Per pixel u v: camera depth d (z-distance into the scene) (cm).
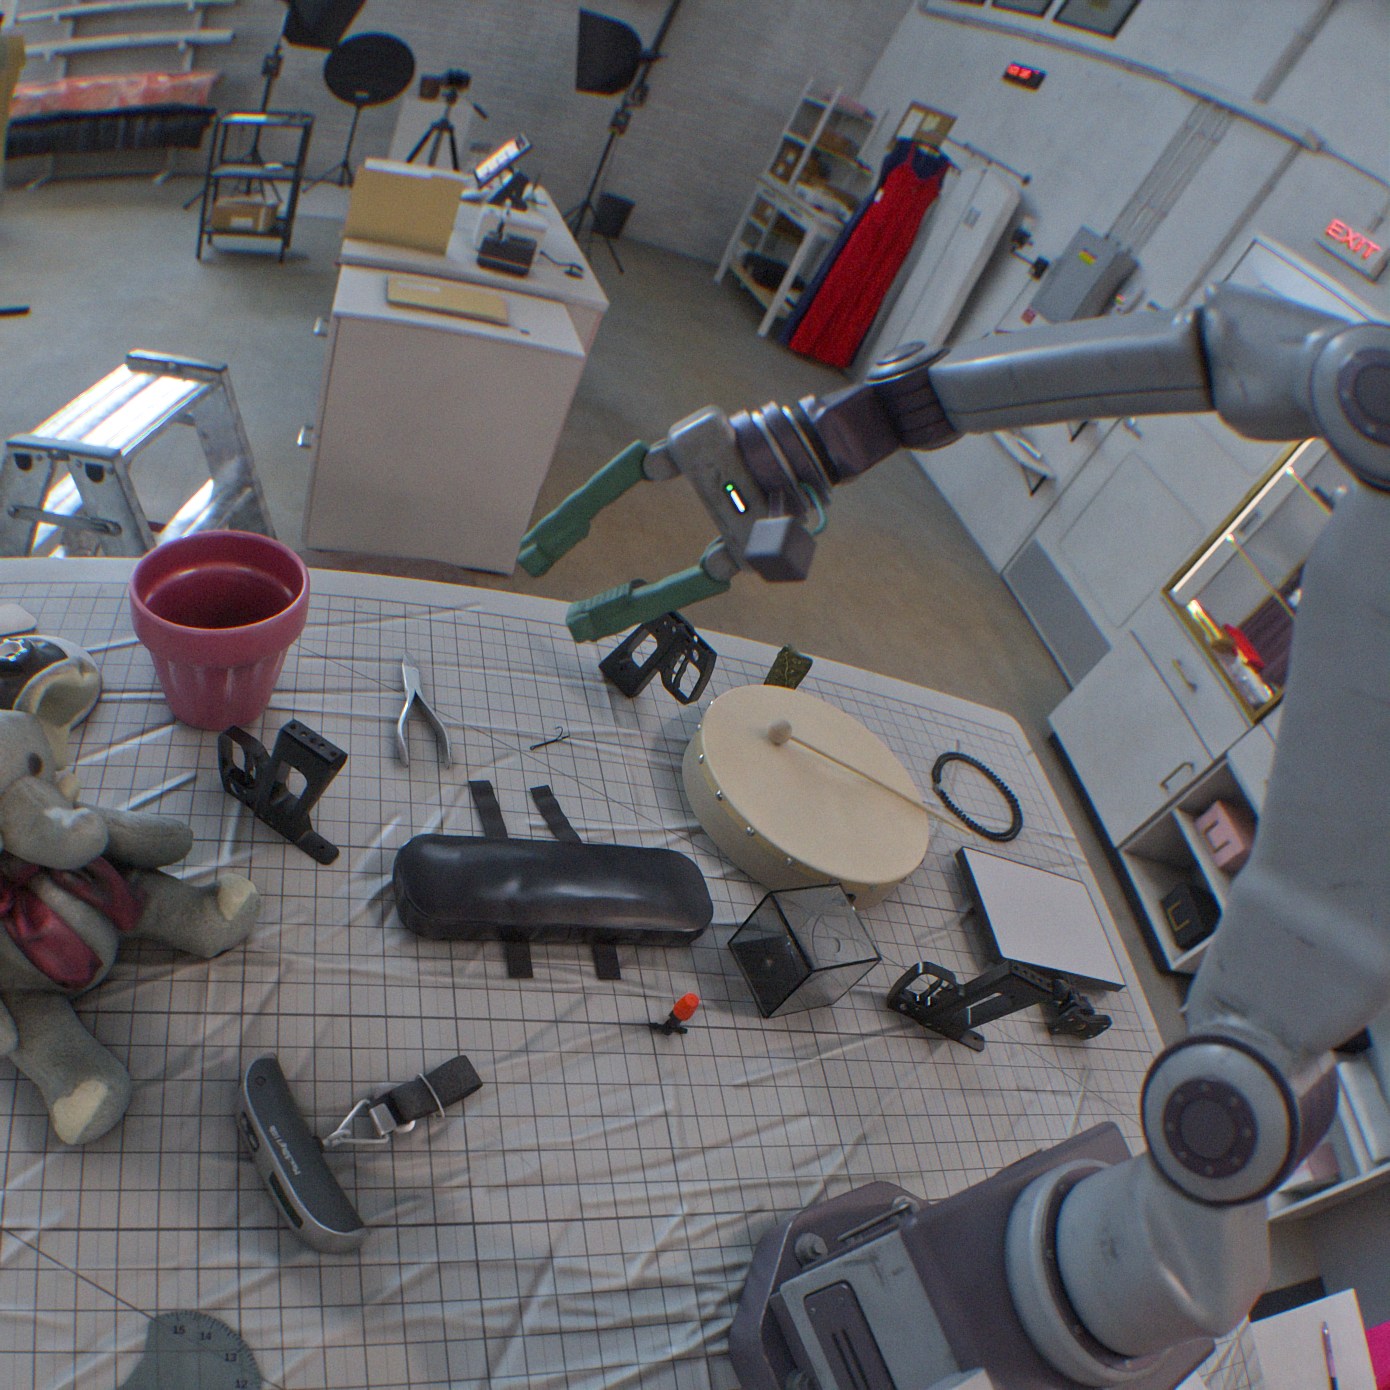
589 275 201.6
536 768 76.9
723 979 73.2
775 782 78.3
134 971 58.2
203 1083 56.7
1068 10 175.2
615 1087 65.9
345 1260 55.0
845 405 35.0
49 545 194.3
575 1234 60.3
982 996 72.7
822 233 360.0
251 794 64.9
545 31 317.5
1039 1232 41.6
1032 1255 41.2
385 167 227.4
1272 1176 30.5
